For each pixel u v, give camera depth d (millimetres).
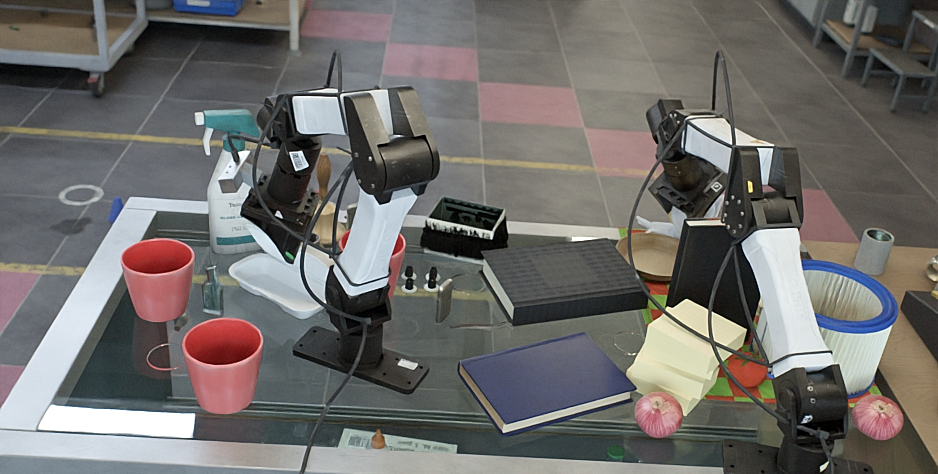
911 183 4403
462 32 5723
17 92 4474
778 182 1363
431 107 4714
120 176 3857
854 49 5492
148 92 4594
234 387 1290
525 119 4679
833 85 5448
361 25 5684
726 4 6691
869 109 5169
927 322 1596
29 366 1374
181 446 1262
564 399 1364
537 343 1474
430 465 1268
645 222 1813
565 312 1571
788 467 1280
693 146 1510
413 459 1275
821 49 5995
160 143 4139
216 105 4528
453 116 4641
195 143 4164
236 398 1306
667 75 5371
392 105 1229
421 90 4892
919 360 1563
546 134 4546
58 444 1247
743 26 6279
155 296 1450
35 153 3969
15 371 2797
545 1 6404
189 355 1272
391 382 1392
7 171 3819
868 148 4711
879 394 1475
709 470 1303
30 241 3396
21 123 4201
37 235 3433
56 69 4746
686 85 5259
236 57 5079
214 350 1358
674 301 1496
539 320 1562
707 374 1376
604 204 3985
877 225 4019
